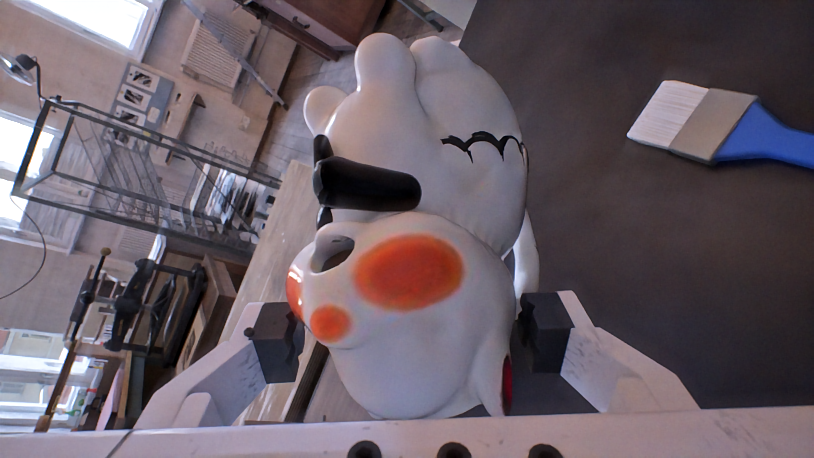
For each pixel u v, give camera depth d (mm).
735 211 248
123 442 75
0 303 4448
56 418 5121
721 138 256
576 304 115
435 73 138
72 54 4222
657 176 292
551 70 405
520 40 457
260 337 109
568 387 297
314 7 3005
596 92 355
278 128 5008
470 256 102
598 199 323
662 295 266
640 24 340
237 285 3032
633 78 330
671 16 320
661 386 89
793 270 219
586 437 72
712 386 232
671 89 291
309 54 4895
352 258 94
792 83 245
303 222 822
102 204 4788
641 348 266
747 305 230
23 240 4476
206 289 2444
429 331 100
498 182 139
